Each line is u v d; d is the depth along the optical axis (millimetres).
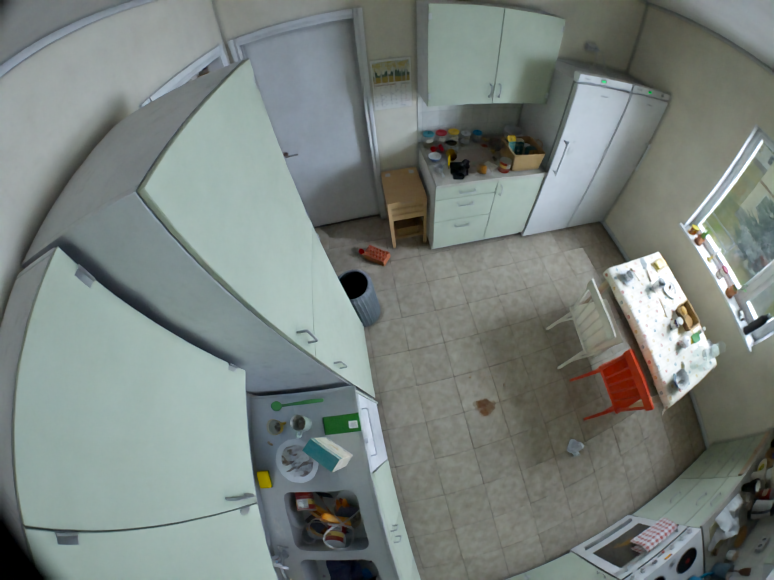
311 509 889
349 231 2929
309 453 859
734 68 830
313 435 1072
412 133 2252
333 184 2563
